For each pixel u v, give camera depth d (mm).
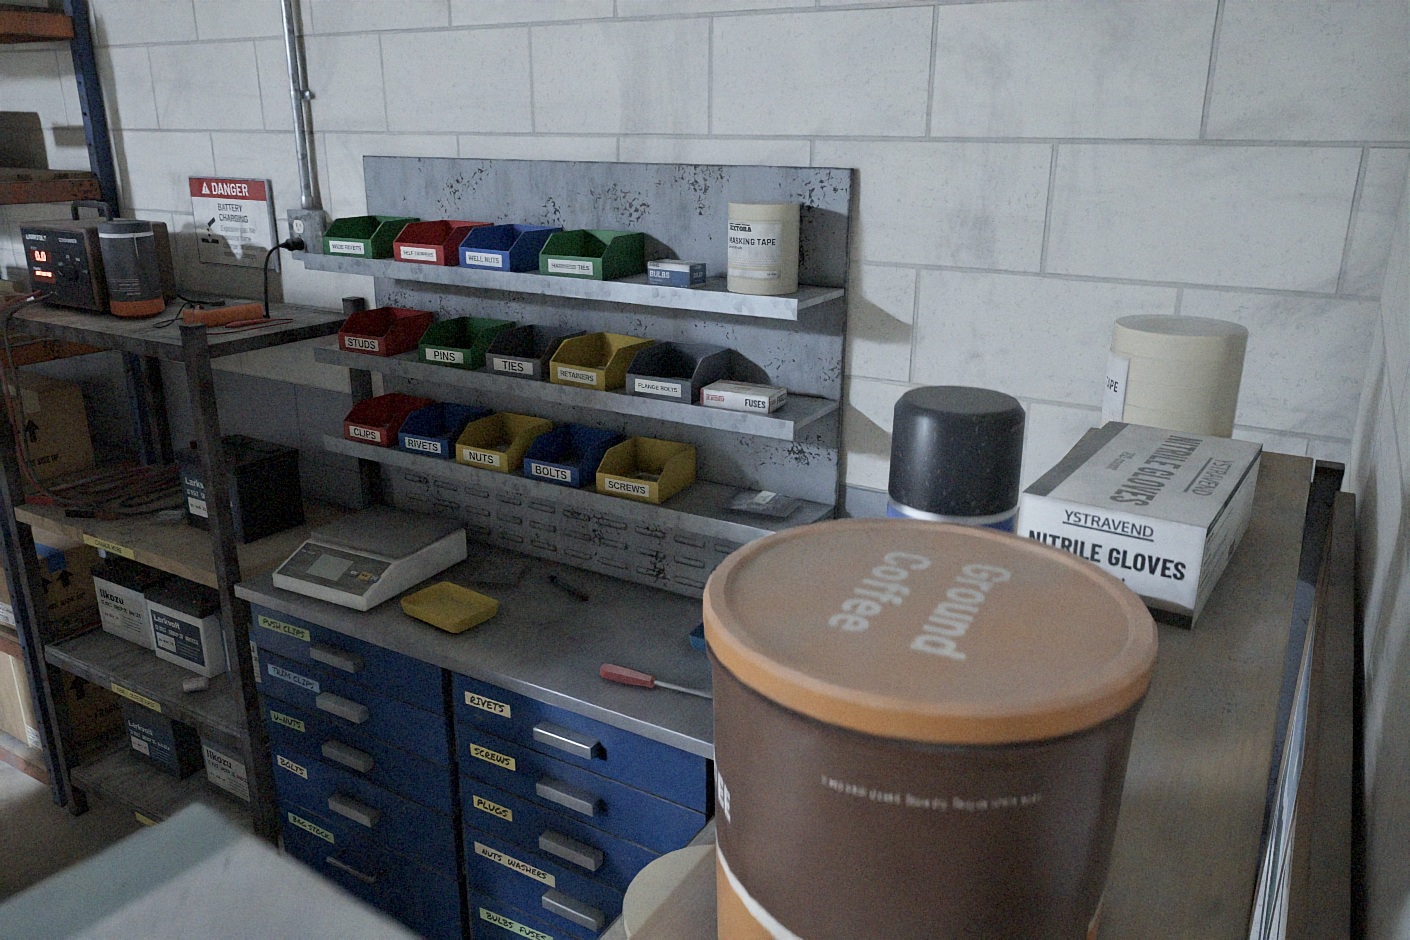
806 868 350
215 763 2776
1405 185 1329
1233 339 968
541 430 2189
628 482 1961
